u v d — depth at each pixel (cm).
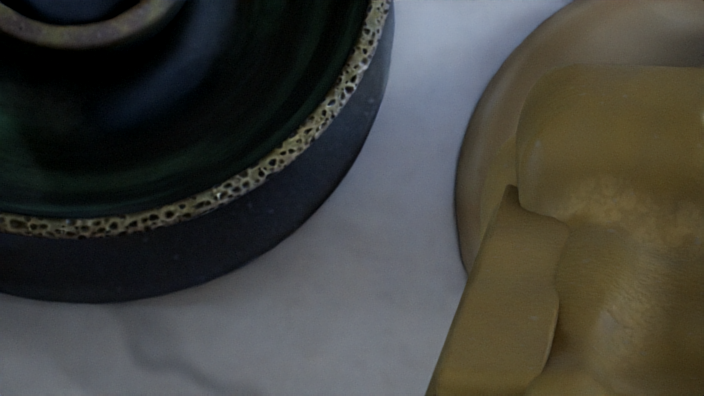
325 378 27.6
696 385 9.9
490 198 12.5
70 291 26.9
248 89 24.9
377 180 28.1
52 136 25.0
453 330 10.3
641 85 12.0
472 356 9.9
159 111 25.3
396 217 28.0
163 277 27.1
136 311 27.4
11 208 22.5
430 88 28.3
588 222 11.6
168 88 25.4
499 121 27.6
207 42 25.5
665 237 11.6
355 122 27.7
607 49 27.1
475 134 27.9
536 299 10.5
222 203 22.6
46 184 24.1
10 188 23.7
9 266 26.8
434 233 28.0
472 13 28.6
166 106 25.3
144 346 27.4
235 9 25.6
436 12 28.5
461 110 28.3
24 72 25.1
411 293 27.9
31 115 25.1
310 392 27.5
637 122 11.7
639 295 10.7
